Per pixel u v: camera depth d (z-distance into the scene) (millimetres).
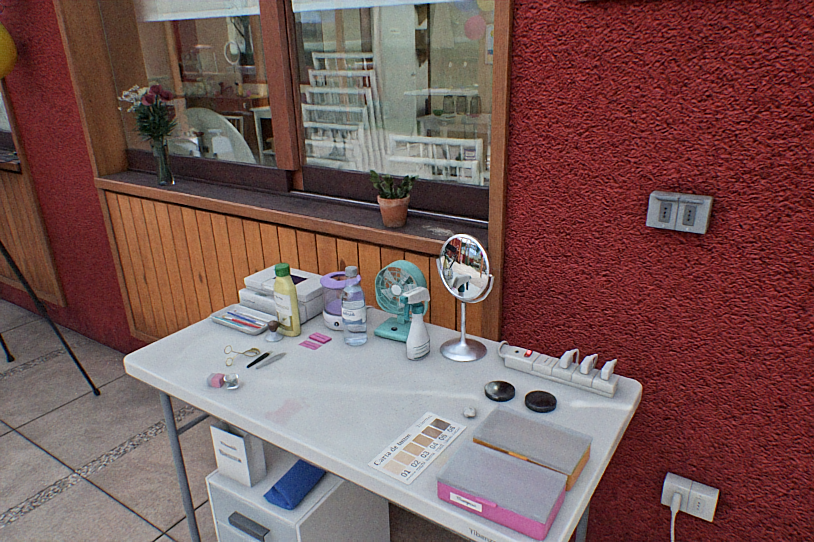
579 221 1460
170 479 2213
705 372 1408
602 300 1496
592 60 1318
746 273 1285
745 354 1343
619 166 1362
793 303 1253
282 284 1576
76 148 2700
